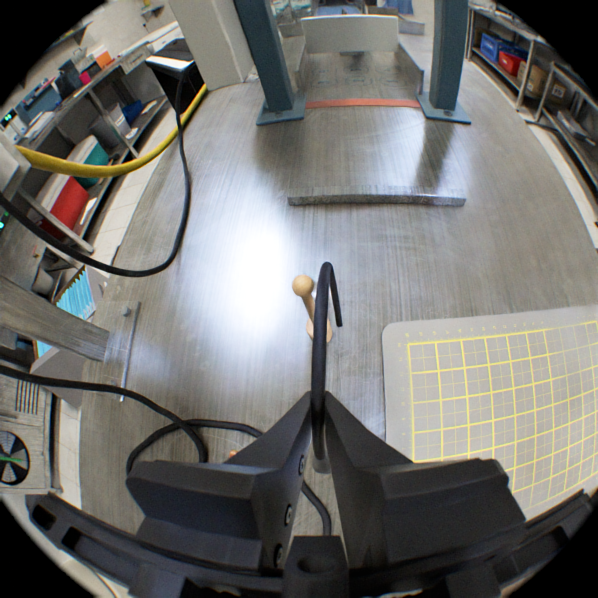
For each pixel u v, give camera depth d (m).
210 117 0.437
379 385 0.224
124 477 0.223
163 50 1.307
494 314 0.225
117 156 1.637
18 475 0.716
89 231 1.646
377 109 0.365
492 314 0.226
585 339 0.187
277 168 0.340
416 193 0.272
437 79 0.292
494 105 0.347
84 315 1.006
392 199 0.283
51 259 1.627
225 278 0.289
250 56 0.288
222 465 0.058
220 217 0.324
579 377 0.176
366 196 0.284
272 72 0.319
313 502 0.190
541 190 0.265
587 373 0.174
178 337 0.273
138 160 0.332
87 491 0.219
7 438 0.683
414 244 0.266
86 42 1.162
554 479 0.146
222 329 0.268
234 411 0.236
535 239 0.243
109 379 0.263
